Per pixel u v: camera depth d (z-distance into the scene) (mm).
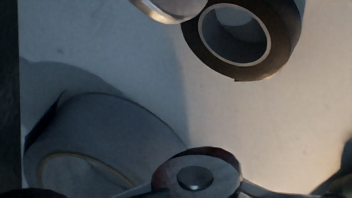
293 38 434
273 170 532
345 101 468
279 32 429
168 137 541
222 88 502
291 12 431
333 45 445
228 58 458
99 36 516
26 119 607
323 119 484
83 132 524
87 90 556
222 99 508
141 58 513
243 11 455
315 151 505
